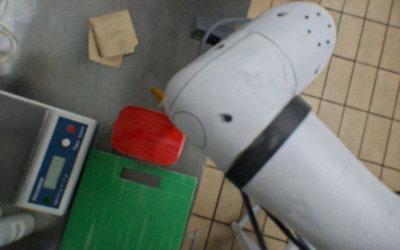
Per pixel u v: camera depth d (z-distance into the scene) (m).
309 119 0.288
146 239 0.773
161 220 0.779
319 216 0.269
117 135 0.758
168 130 0.759
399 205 0.273
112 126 0.767
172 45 0.853
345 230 0.264
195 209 1.623
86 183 0.790
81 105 0.831
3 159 0.723
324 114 1.690
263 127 0.275
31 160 0.727
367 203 0.265
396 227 0.259
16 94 0.834
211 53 0.316
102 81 0.840
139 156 0.749
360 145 1.670
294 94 0.342
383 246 0.256
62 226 0.790
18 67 0.844
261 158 0.273
